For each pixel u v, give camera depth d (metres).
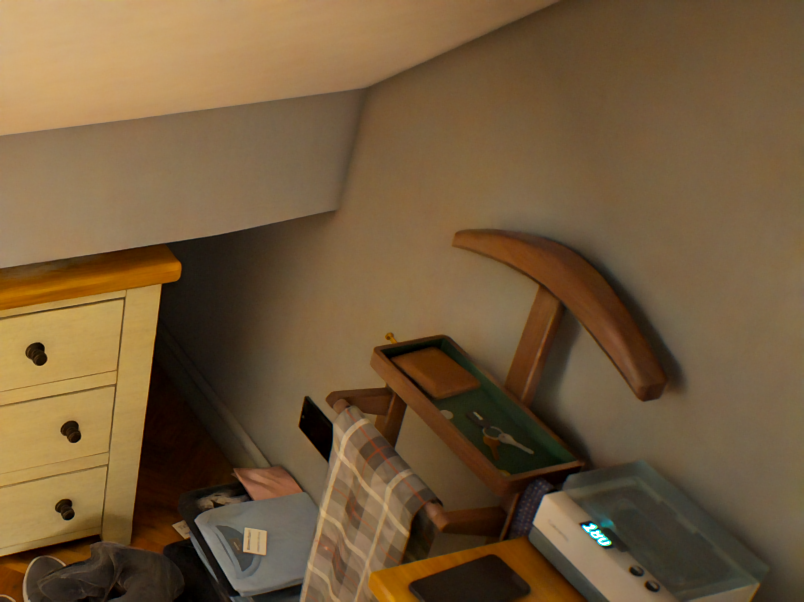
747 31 1.534
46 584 2.518
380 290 2.332
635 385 1.689
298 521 2.578
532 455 1.858
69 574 2.506
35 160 2.120
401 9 1.653
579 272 1.768
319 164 2.337
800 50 1.475
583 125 1.796
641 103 1.695
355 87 2.242
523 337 1.894
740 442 1.640
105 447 2.590
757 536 1.643
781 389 1.570
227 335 2.971
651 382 1.681
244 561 2.477
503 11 1.800
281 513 2.593
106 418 2.541
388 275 2.300
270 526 2.561
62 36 1.454
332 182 2.374
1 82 1.649
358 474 1.970
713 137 1.600
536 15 1.848
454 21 1.804
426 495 1.843
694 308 1.669
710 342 1.655
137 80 1.801
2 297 2.236
